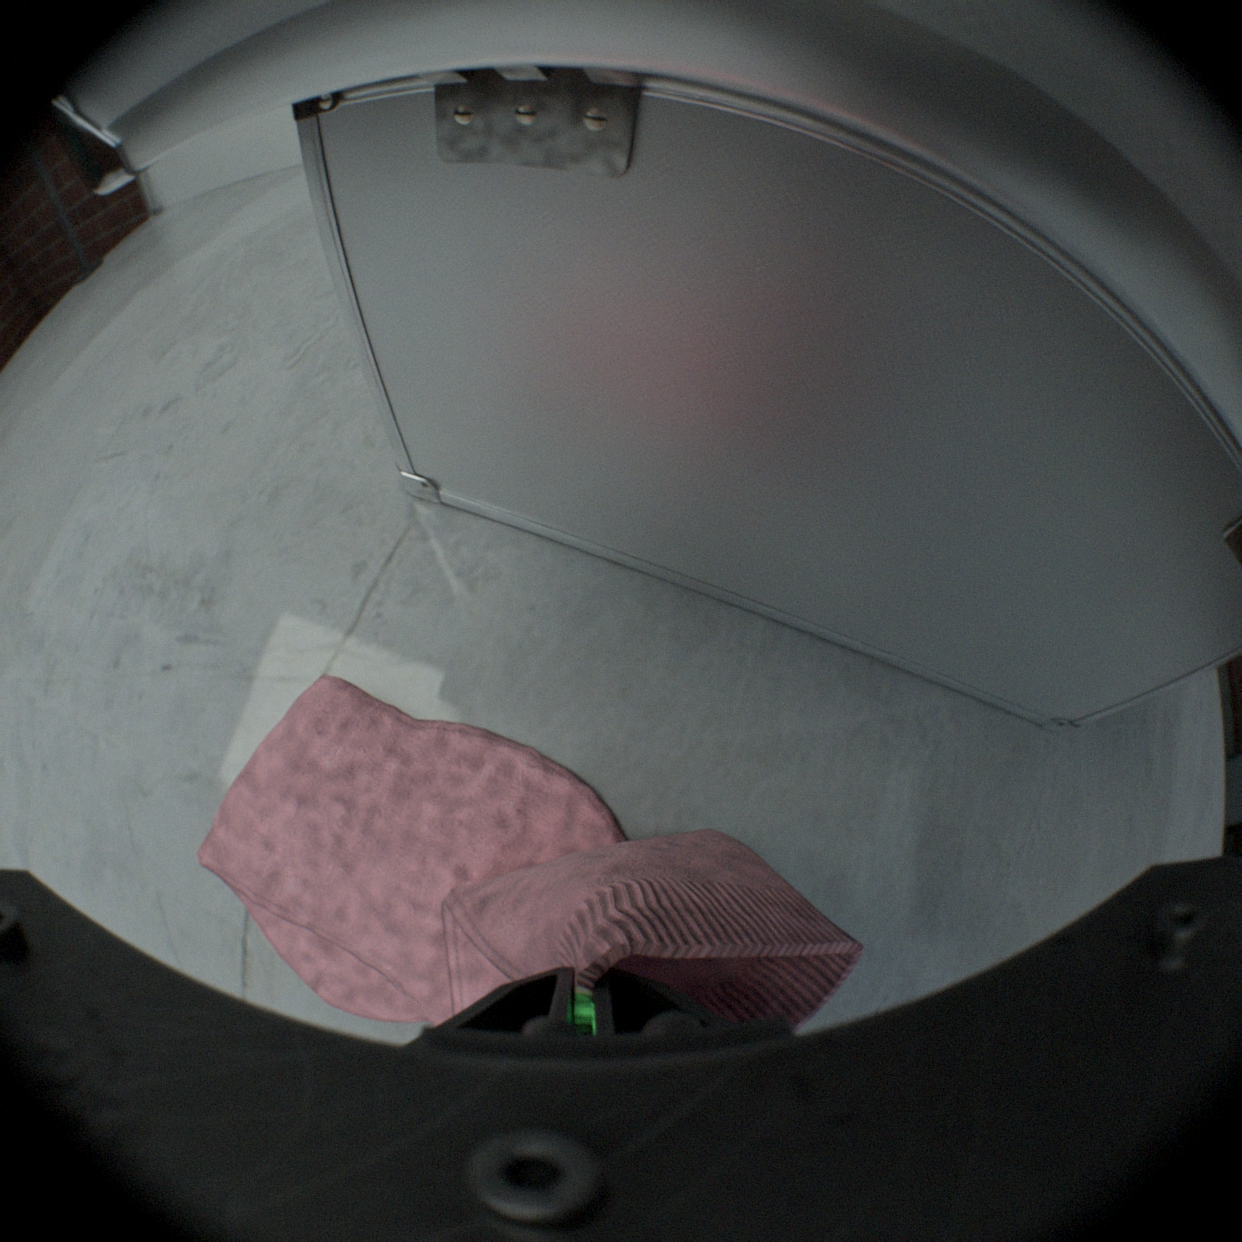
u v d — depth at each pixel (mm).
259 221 335
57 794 119
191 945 117
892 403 99
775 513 149
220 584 182
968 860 174
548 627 195
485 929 97
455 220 88
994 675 182
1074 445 83
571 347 116
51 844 106
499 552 205
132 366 234
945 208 56
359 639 183
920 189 55
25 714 126
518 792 163
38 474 184
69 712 139
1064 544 108
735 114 55
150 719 151
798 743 189
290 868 130
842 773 185
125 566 175
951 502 117
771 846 171
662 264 89
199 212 377
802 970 97
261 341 247
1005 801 187
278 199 363
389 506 208
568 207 81
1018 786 191
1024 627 147
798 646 205
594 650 194
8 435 192
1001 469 100
